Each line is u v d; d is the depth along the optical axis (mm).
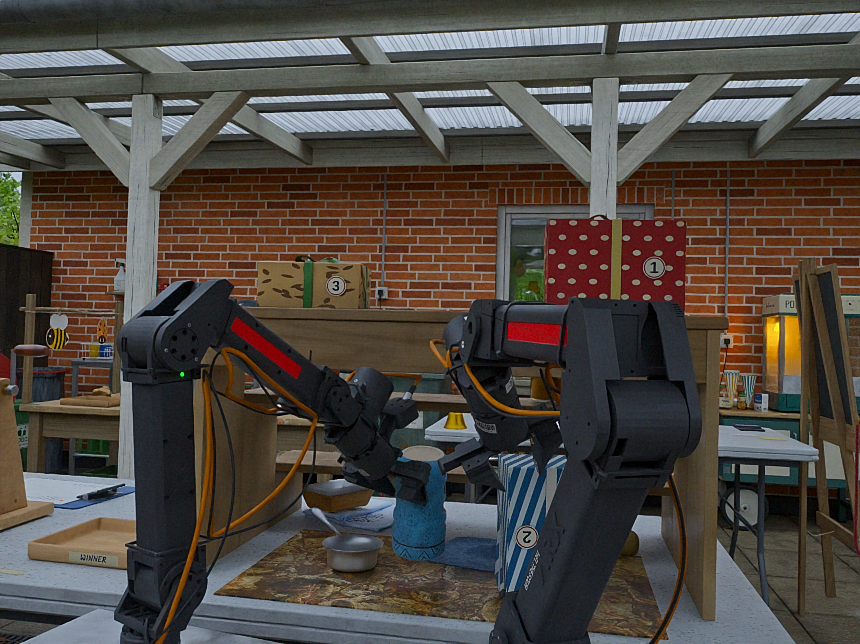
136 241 3214
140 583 806
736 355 5090
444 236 5494
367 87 3057
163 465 791
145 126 3223
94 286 6011
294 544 1353
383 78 3031
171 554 802
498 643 666
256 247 5766
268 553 1305
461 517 1605
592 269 1099
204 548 829
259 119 4356
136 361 804
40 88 3325
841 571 3778
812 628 3002
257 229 5769
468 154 5071
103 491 1656
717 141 4774
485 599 1096
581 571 596
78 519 1498
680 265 1084
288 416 3265
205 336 812
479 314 770
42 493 1695
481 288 5430
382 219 5584
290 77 3106
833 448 4420
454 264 5471
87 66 3686
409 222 5543
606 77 2868
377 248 5586
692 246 5168
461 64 2973
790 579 3625
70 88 3296
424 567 1240
